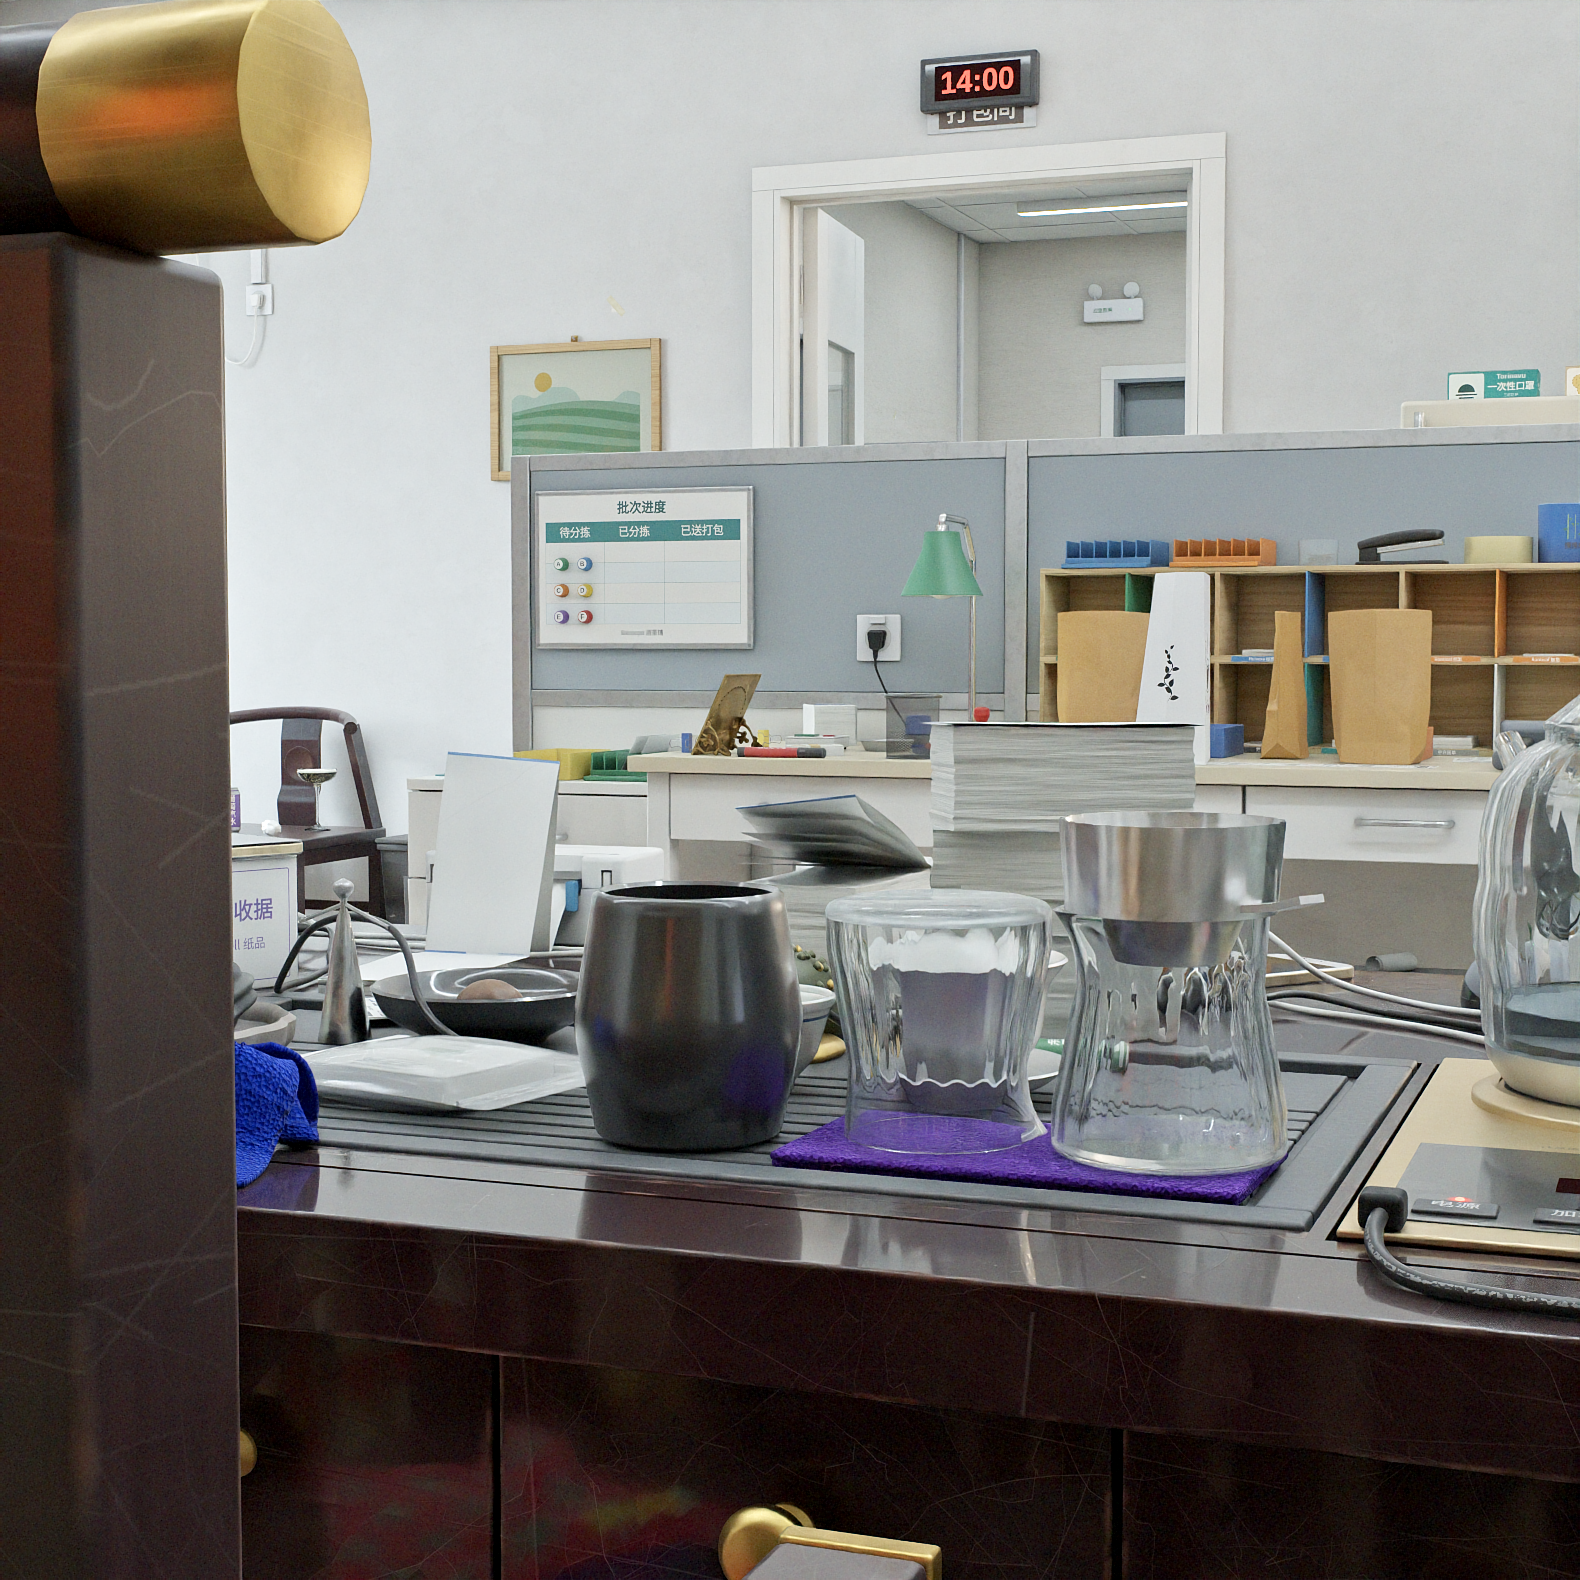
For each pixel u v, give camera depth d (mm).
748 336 6131
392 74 6455
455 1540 889
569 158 6282
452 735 6504
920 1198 893
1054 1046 1177
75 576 297
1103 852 911
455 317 6429
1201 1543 788
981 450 4227
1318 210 5604
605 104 6237
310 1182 919
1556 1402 716
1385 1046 1231
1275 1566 779
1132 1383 762
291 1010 1389
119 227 302
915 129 5942
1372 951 4039
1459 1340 725
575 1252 831
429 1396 890
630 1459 861
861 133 5992
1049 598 4045
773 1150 991
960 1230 844
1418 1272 763
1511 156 5444
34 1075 302
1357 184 5569
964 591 3941
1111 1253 812
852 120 5999
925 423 10366
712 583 4414
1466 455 3936
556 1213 869
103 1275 305
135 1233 311
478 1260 845
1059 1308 769
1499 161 5454
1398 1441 733
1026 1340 774
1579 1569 745
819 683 4364
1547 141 5414
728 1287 811
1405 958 3597
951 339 10695
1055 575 4029
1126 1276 783
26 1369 305
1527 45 5418
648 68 6188
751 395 6137
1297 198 5619
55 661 297
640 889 1042
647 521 4454
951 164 5902
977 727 1223
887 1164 934
